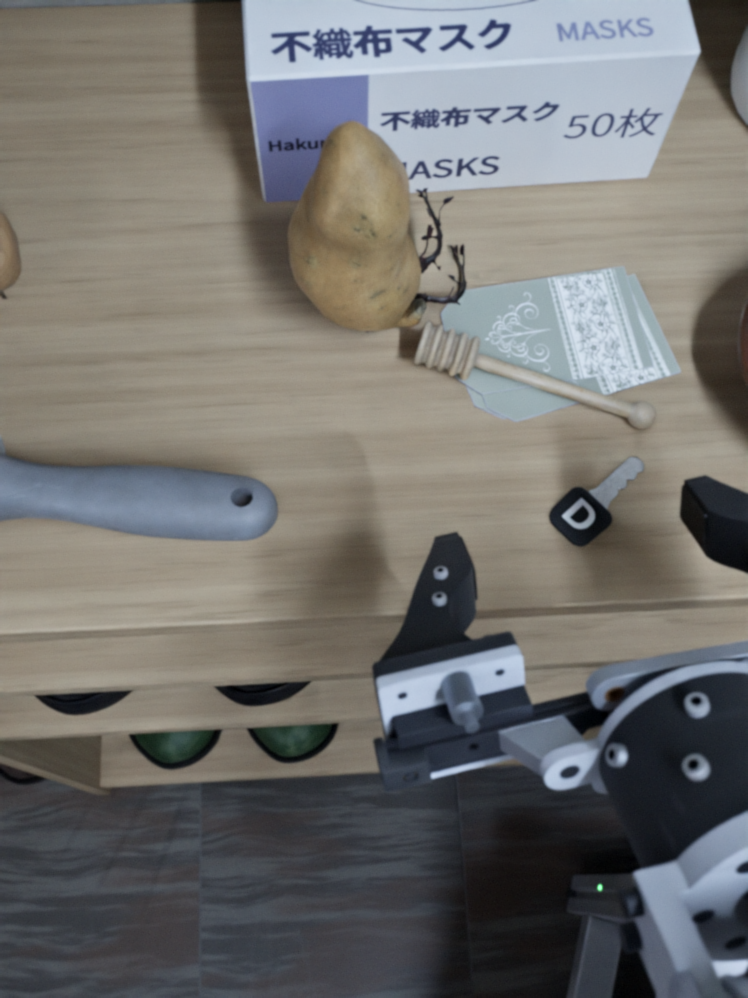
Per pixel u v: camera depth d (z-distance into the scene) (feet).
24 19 1.793
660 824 0.859
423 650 1.050
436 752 0.997
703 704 0.883
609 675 0.947
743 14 1.819
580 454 1.535
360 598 1.456
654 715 0.909
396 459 1.528
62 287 1.617
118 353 1.580
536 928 3.875
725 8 1.823
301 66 1.419
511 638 1.005
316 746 3.814
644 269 1.643
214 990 3.789
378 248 1.300
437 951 3.844
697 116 1.744
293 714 2.582
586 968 3.414
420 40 1.437
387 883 3.921
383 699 0.988
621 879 3.155
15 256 1.535
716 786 0.837
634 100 1.520
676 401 1.566
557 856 3.962
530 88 1.477
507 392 1.558
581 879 3.714
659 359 1.580
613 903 3.173
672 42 1.443
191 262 1.635
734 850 0.797
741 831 0.803
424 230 1.661
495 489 1.514
